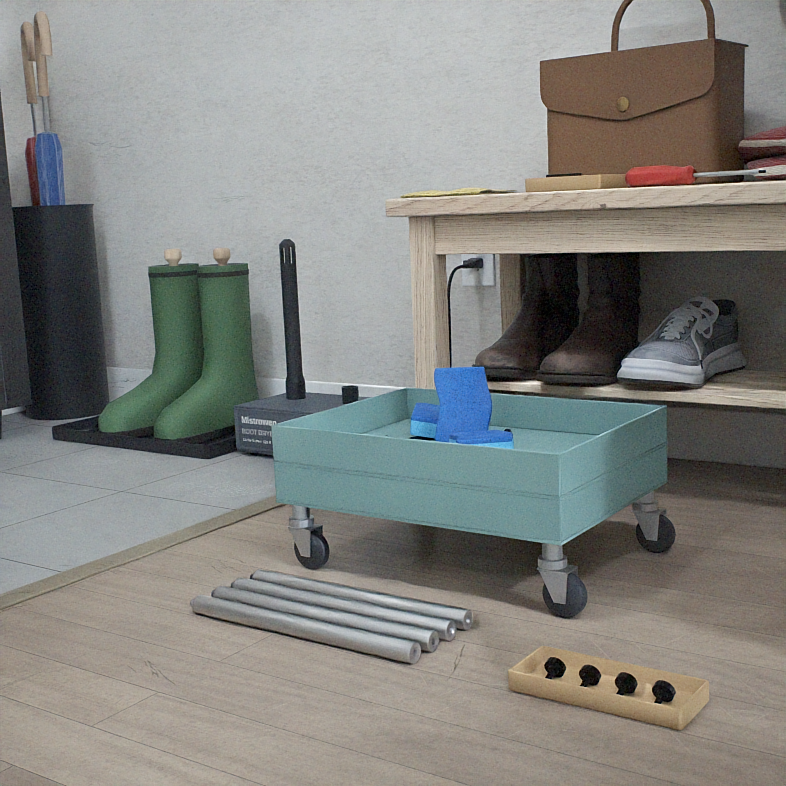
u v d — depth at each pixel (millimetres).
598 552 1457
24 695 1100
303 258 2355
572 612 1228
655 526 1429
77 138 2690
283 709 1044
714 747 937
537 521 1218
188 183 2507
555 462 1194
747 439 1864
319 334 2363
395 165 2187
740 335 1855
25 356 2351
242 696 1076
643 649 1143
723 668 1090
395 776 913
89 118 2655
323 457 1377
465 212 1677
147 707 1061
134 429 2290
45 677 1141
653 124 1689
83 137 2677
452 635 1189
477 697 1051
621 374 1632
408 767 927
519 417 1553
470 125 2078
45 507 1804
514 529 1237
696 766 908
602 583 1341
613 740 957
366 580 1389
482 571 1403
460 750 951
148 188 2581
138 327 2675
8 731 1024
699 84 1630
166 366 2369
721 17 1790
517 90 2013
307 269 2353
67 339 2546
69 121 2696
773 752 925
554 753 939
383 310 2259
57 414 2566
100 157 2655
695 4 1810
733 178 1691
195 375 2401
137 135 2574
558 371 1657
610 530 1549
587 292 1999
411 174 2169
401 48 2136
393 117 2171
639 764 915
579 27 1927
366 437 1334
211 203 2477
